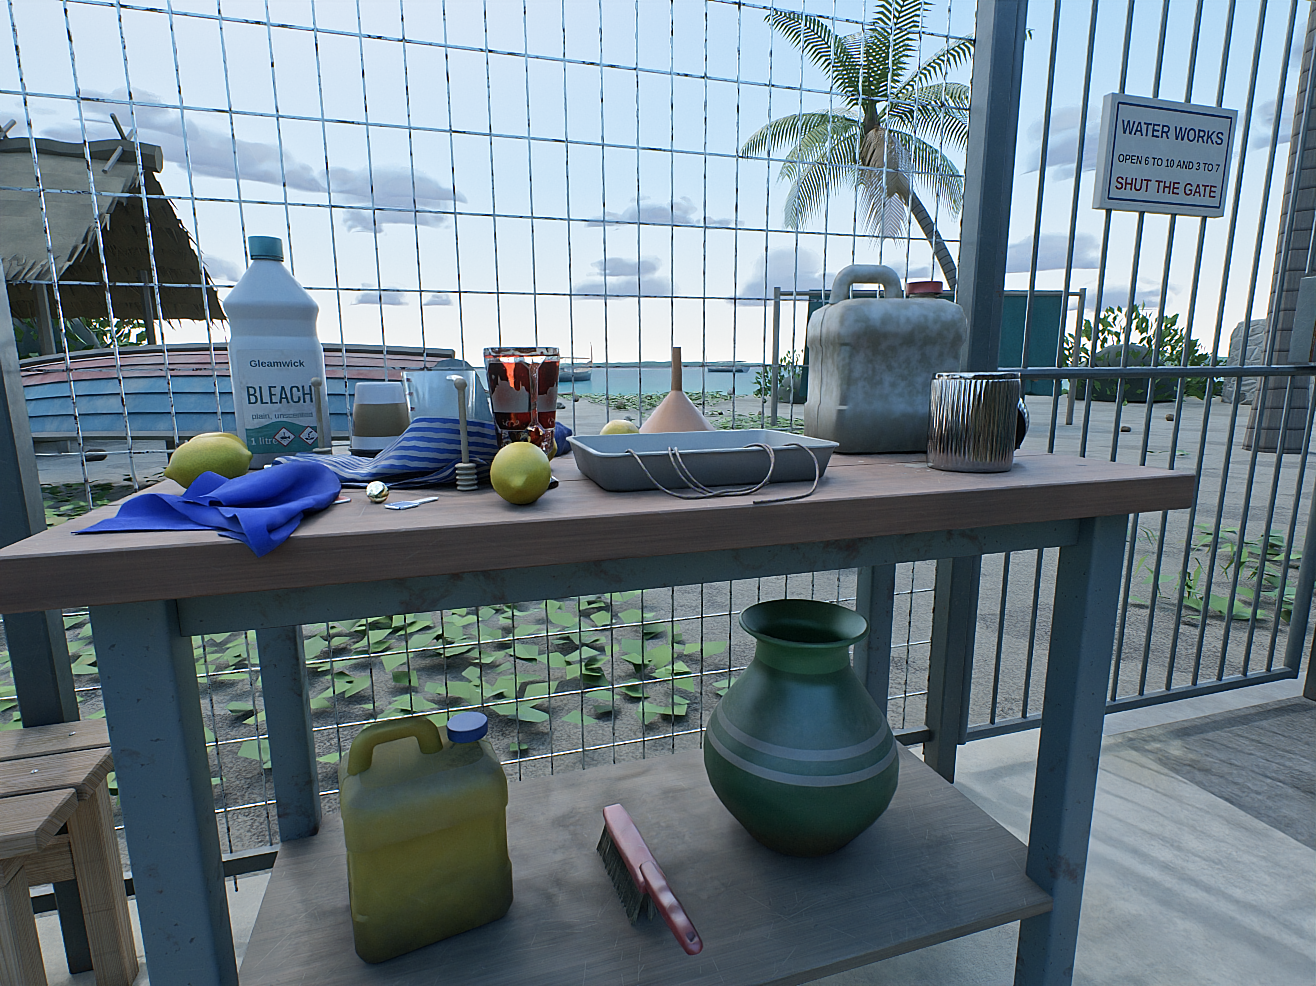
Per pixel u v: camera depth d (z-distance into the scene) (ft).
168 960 1.875
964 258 4.431
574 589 2.108
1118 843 4.425
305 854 3.184
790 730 2.960
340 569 1.708
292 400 2.758
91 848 3.245
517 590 2.056
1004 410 2.507
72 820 3.200
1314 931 3.732
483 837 2.697
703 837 3.282
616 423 2.882
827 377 3.171
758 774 2.945
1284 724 5.863
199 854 1.858
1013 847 3.202
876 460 2.914
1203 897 3.974
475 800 2.646
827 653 2.996
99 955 3.338
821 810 2.871
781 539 2.059
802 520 2.069
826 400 3.191
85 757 2.980
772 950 2.646
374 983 2.515
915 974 3.484
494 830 2.716
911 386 3.059
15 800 2.686
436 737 2.768
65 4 2.975
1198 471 5.465
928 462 2.690
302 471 2.074
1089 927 3.767
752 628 3.232
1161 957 3.575
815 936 2.710
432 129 3.481
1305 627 6.134
